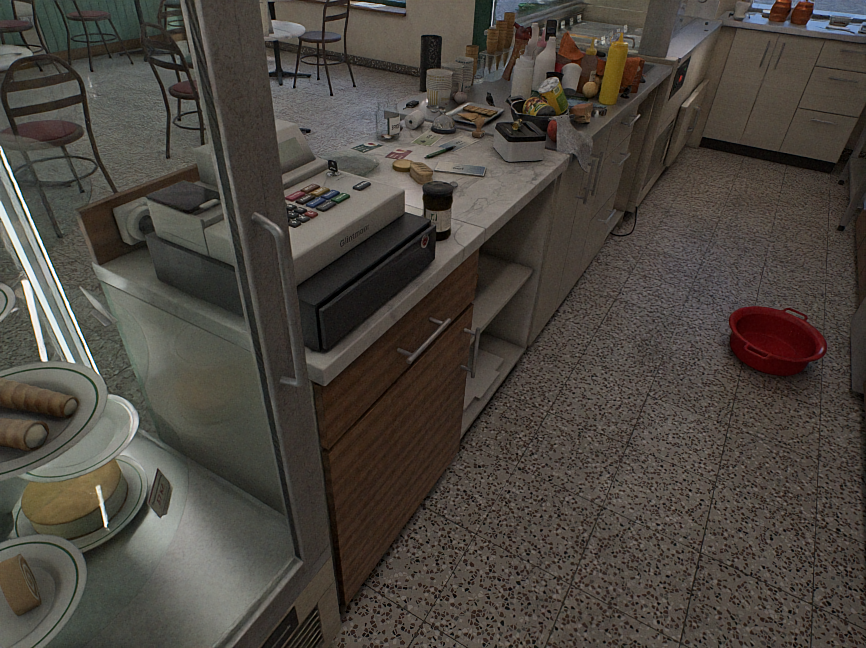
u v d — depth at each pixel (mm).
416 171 1510
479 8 5294
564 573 1605
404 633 1456
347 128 4561
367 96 5308
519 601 1535
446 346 1394
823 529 1758
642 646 1456
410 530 1693
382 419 1206
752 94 4153
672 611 1532
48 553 837
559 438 2011
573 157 1784
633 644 1459
